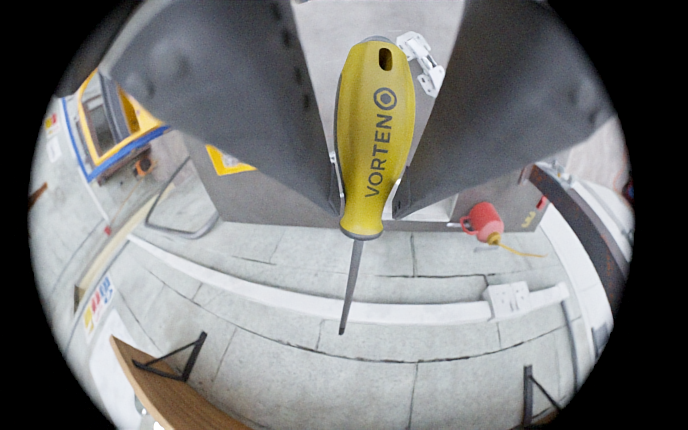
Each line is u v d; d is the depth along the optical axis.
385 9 0.163
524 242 0.402
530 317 0.223
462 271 0.409
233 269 0.539
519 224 0.357
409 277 0.437
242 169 0.429
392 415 0.184
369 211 0.085
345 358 0.305
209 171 0.497
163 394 0.112
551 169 0.206
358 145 0.067
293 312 0.408
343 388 0.250
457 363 0.232
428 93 0.252
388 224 0.480
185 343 0.320
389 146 0.066
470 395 0.161
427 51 0.201
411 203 0.060
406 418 0.171
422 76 0.234
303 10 0.185
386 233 0.577
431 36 0.177
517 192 0.306
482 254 0.429
